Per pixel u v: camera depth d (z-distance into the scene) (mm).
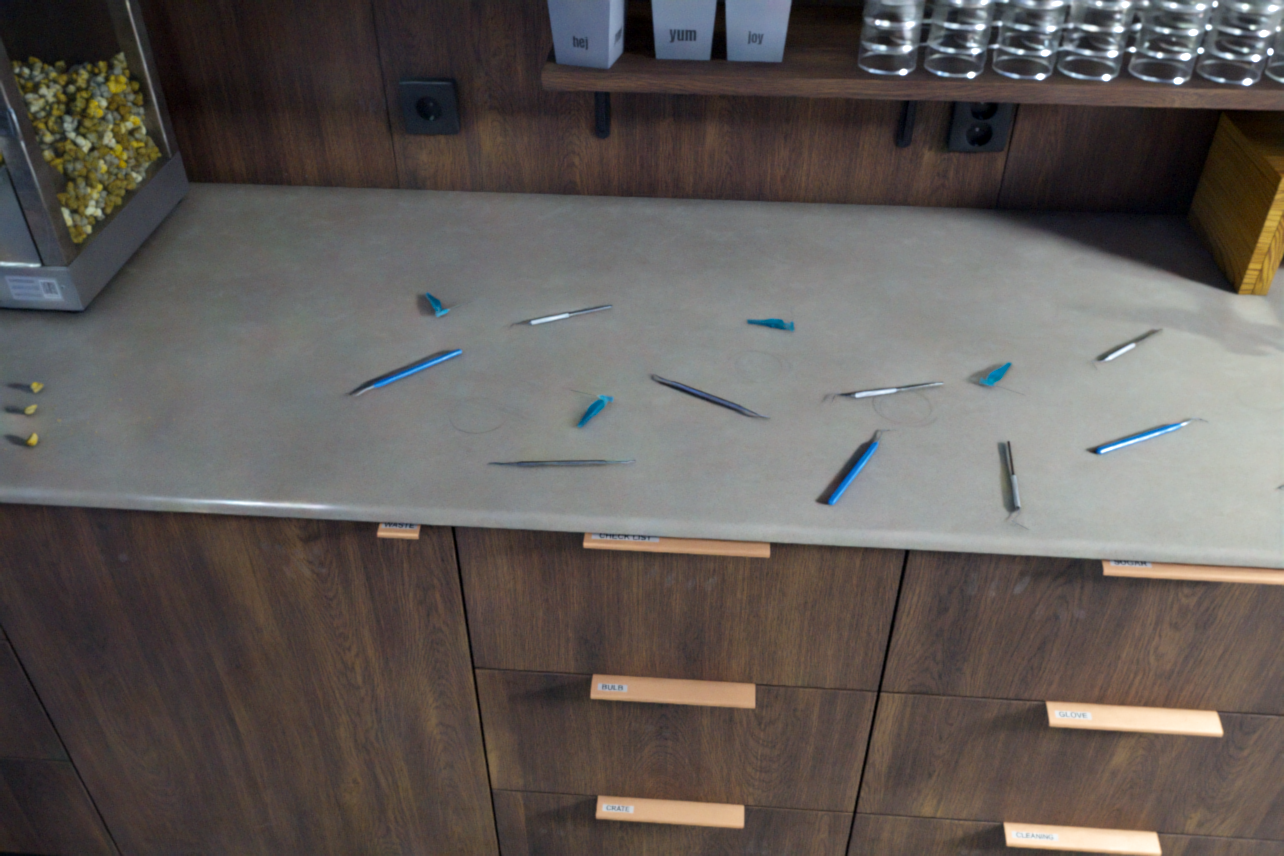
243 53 1691
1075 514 1195
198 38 1682
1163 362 1420
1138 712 1335
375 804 1590
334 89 1715
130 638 1403
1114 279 1583
